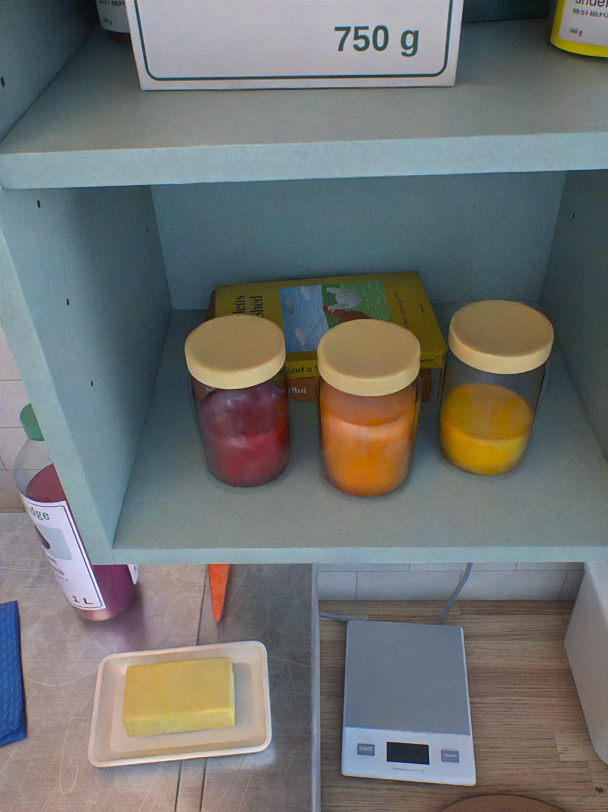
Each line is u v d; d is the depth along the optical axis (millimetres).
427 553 508
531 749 939
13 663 737
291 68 376
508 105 352
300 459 573
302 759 662
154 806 638
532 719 967
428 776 904
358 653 1025
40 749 680
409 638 1038
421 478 552
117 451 537
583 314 599
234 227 677
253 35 368
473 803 874
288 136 336
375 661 1015
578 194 605
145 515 538
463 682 987
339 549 508
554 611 1086
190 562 523
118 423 541
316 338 618
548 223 666
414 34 359
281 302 662
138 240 608
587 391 594
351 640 1041
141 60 382
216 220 673
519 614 1085
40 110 379
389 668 1007
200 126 351
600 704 899
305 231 678
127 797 644
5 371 831
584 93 359
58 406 426
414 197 652
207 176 342
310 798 637
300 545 510
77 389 453
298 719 689
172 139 340
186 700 665
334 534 516
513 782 910
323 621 1092
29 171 343
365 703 972
